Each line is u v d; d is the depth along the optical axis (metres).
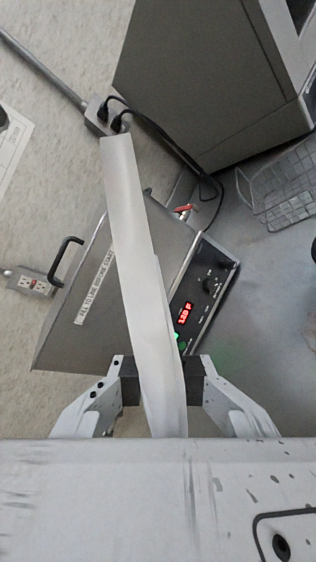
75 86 0.490
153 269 0.067
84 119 0.517
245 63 0.317
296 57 0.303
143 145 0.606
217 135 0.477
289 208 0.362
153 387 0.067
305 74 0.322
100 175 0.571
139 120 0.581
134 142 0.591
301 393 0.247
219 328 0.389
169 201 0.679
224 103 0.395
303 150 0.386
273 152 0.453
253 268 0.377
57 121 0.492
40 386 0.653
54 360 0.267
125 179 0.072
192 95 0.410
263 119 0.390
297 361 0.263
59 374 0.674
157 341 0.066
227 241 0.466
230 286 0.406
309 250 0.305
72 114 0.502
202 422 0.342
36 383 0.644
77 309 0.263
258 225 0.407
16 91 0.444
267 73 0.317
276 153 0.444
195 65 0.354
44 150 0.495
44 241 0.548
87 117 0.483
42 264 0.560
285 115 0.364
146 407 0.077
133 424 0.916
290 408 0.250
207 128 0.471
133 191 0.071
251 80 0.336
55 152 0.507
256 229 0.407
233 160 0.531
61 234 0.563
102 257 0.261
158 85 0.424
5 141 0.456
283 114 0.364
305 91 0.333
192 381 0.080
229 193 0.532
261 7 0.255
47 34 0.443
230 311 0.382
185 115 0.465
